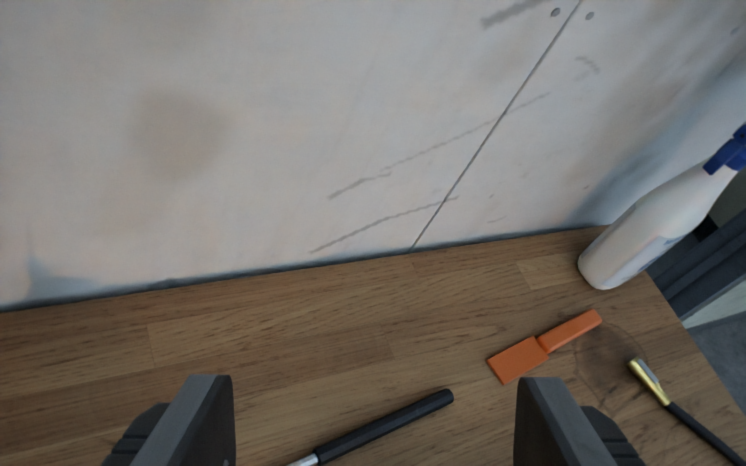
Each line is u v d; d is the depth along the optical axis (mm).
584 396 688
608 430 96
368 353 621
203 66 397
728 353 2215
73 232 485
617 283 787
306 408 563
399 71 472
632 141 727
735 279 1718
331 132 502
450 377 639
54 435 476
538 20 483
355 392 590
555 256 814
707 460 697
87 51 357
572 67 554
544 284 774
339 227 636
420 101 512
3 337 505
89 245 506
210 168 483
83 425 487
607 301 797
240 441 524
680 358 782
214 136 455
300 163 521
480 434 612
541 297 758
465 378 645
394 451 568
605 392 703
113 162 438
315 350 602
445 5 433
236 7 370
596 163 740
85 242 501
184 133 441
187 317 574
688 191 686
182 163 466
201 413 93
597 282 788
